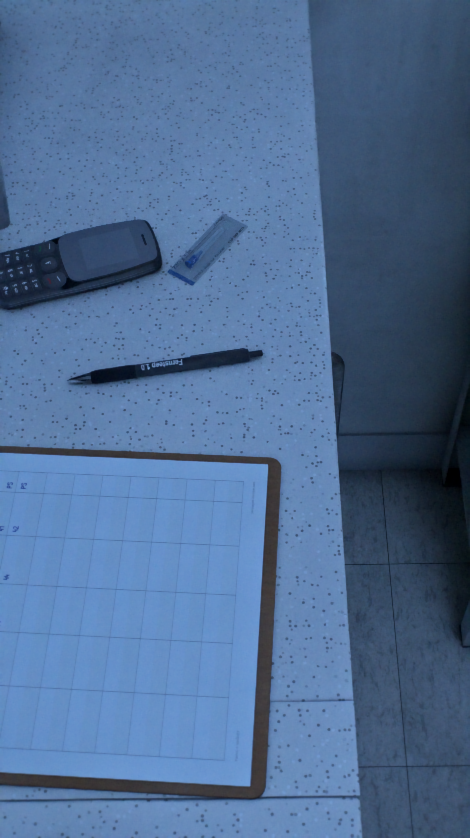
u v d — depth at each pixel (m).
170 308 0.869
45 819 0.663
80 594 0.737
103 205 0.929
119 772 0.674
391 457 1.816
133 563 0.748
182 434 0.807
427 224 1.386
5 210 0.836
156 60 1.025
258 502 0.771
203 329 0.857
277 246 0.901
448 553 1.762
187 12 1.061
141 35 1.044
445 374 1.640
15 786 0.674
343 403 1.698
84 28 1.051
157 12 1.061
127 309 0.869
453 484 1.825
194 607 0.730
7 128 0.980
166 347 0.849
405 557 1.759
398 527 1.788
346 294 1.493
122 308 0.870
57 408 0.821
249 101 0.993
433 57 1.182
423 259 1.438
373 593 1.728
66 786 0.670
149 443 0.803
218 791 0.667
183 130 0.975
